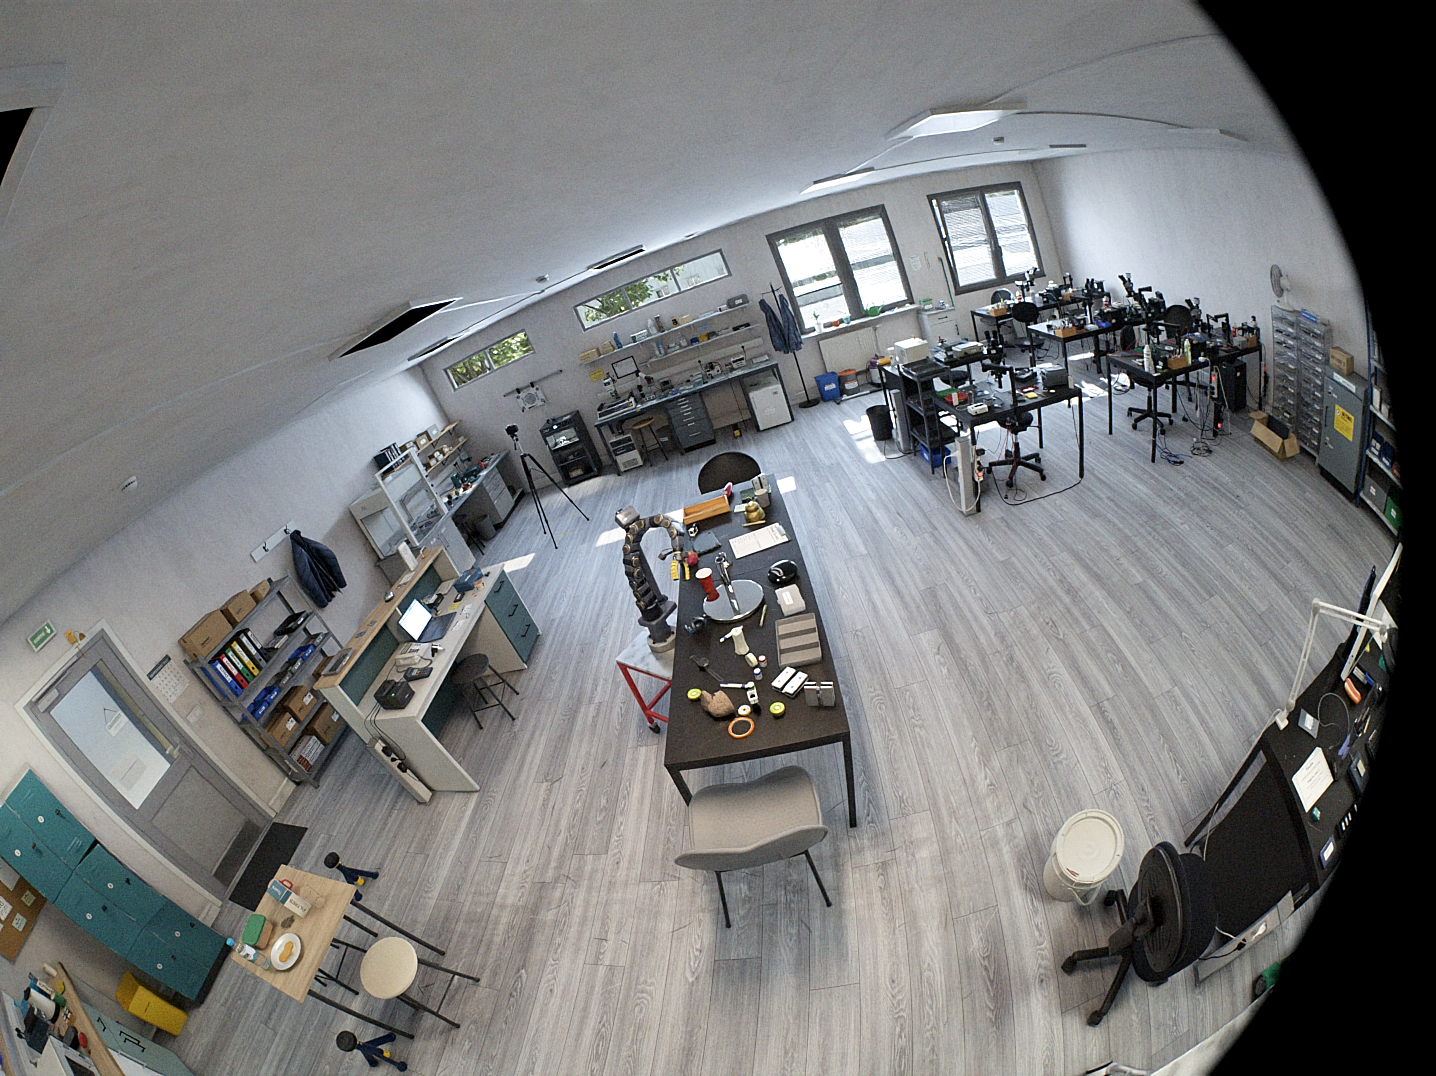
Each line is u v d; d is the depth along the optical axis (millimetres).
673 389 6379
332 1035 1533
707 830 1639
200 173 394
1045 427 3320
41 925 1171
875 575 3046
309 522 4760
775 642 1984
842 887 1551
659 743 2715
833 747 2167
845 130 1498
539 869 2257
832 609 2990
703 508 3287
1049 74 595
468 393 7444
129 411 1014
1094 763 1255
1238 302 1249
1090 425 2962
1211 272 1489
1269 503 1045
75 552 2152
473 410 7574
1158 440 2270
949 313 5011
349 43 320
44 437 680
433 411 7400
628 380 6890
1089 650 1671
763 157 1795
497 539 6784
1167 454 2109
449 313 3319
